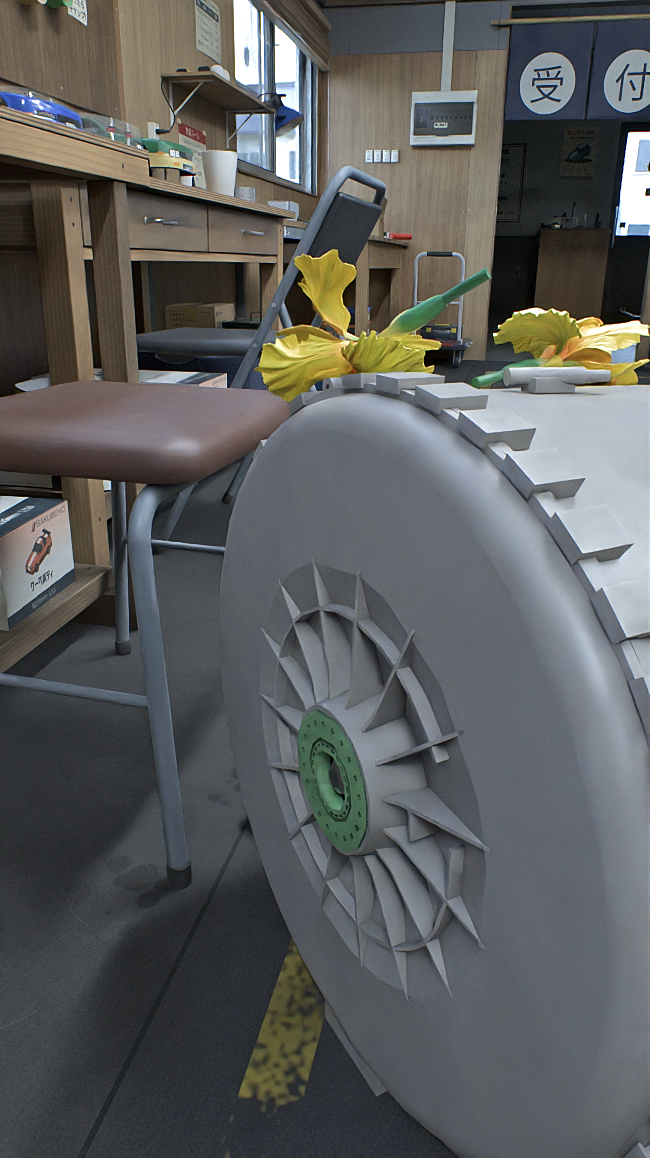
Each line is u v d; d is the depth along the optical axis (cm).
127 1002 72.4
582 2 484.4
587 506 41.8
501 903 44.3
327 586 57.2
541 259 740.4
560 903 40.0
